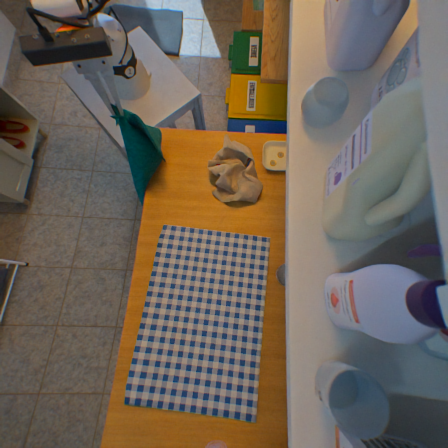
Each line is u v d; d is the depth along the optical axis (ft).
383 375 1.225
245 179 2.914
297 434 1.170
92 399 5.125
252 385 2.494
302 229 1.393
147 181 2.882
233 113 4.937
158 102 3.651
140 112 3.612
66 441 4.979
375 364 1.235
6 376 5.242
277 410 2.460
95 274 5.691
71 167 6.316
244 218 2.915
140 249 2.830
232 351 2.564
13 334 5.418
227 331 2.611
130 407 2.473
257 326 2.612
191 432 2.423
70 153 6.406
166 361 2.548
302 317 1.283
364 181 1.053
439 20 0.421
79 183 6.216
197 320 2.635
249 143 3.150
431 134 0.409
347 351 1.247
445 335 1.067
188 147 3.139
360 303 0.944
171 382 2.501
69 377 5.219
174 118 3.725
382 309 0.833
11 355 5.328
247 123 4.878
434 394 1.210
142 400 2.471
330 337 1.262
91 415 5.065
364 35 1.426
